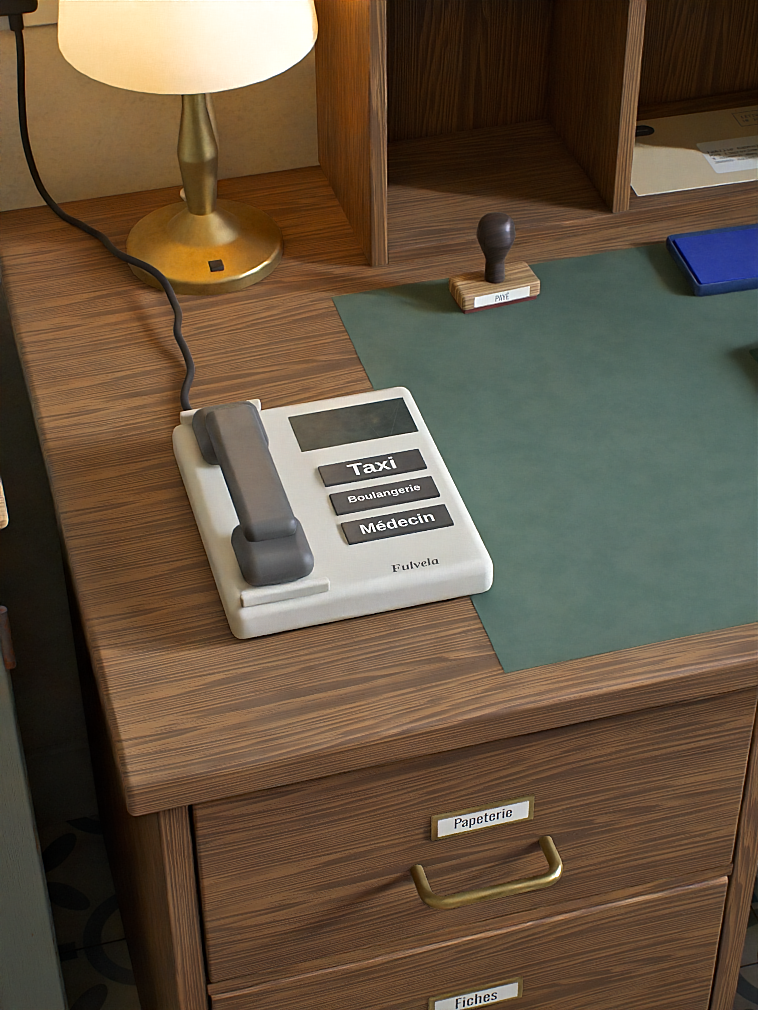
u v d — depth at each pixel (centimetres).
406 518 127.7
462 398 142.9
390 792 126.0
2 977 152.1
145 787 114.9
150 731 118.0
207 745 117.1
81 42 139.9
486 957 139.7
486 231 147.8
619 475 136.0
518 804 129.8
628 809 133.6
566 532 131.5
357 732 117.8
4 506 123.1
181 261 153.8
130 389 144.1
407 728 118.1
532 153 166.6
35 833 143.4
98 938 200.4
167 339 148.9
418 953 137.3
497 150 167.1
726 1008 152.4
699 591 126.9
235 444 128.5
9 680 136.1
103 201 164.0
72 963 198.1
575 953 142.3
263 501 124.1
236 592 122.7
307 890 129.8
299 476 131.3
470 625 124.7
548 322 150.1
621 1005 147.9
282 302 152.5
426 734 118.5
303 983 135.8
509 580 127.9
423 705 119.4
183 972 131.9
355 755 117.9
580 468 136.6
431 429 140.1
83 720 205.1
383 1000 139.5
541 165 165.1
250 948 131.9
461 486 135.2
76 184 166.3
